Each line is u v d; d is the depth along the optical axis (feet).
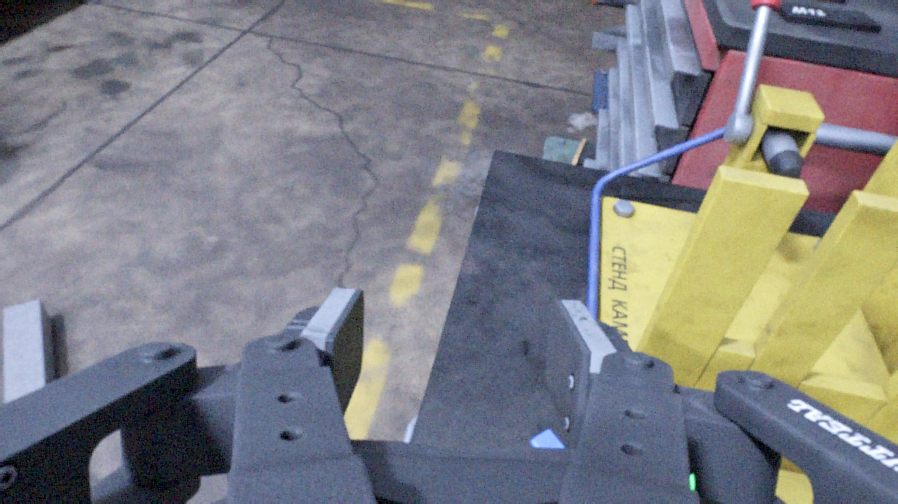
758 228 0.826
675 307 0.947
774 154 1.402
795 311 0.907
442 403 1.241
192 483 0.321
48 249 5.343
